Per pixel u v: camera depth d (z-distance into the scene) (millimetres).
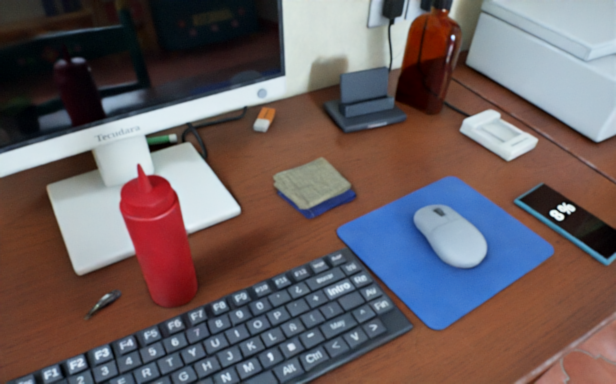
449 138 788
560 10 833
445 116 838
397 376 476
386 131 800
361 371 479
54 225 622
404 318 513
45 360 479
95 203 630
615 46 758
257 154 745
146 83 560
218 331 492
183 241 470
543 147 775
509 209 662
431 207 623
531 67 839
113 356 473
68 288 548
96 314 523
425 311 530
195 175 677
